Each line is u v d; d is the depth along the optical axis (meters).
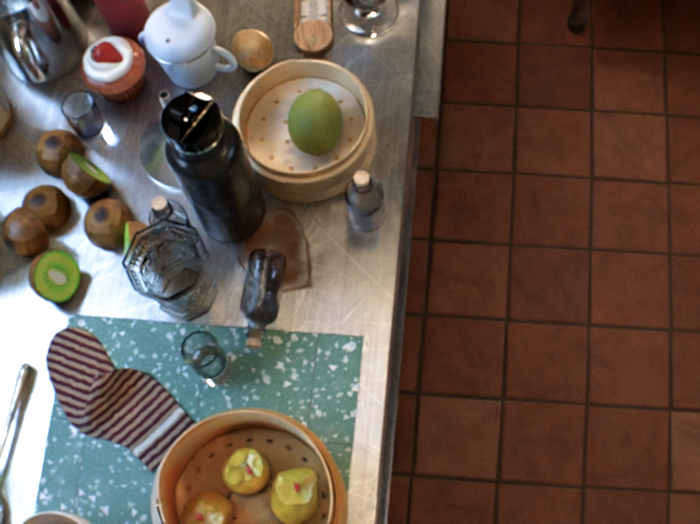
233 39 1.195
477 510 1.894
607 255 2.052
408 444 1.948
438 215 2.111
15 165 1.198
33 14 1.130
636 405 1.941
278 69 1.153
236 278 1.125
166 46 1.132
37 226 1.113
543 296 2.032
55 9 1.156
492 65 2.229
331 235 1.134
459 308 2.037
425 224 2.107
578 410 1.945
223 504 1.001
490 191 2.122
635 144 2.135
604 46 2.226
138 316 1.117
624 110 2.167
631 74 2.197
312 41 1.207
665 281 2.023
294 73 1.169
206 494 1.006
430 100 1.242
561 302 2.025
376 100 1.190
